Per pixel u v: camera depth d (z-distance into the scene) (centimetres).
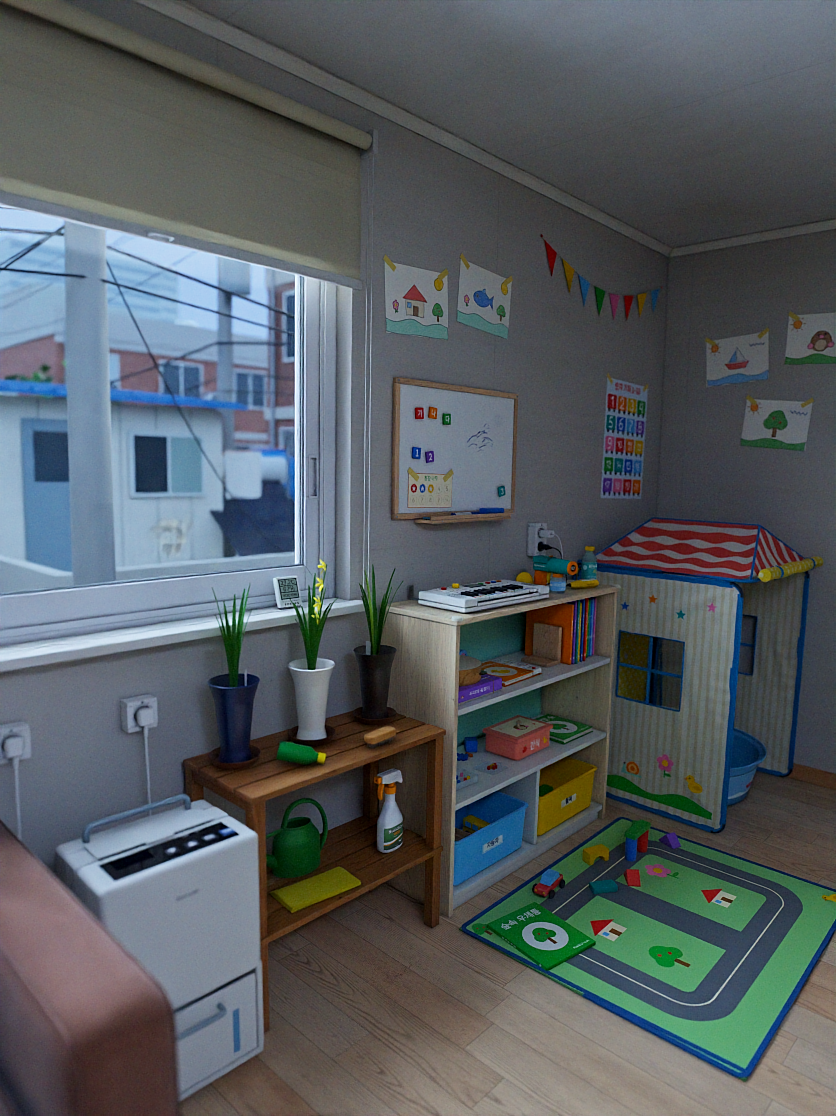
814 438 299.5
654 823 272.5
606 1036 167.2
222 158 169.7
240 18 164.5
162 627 173.9
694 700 266.3
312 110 181.9
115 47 150.0
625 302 310.0
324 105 190.9
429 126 215.8
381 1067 157.4
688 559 275.2
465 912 215.4
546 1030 169.0
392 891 225.6
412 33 169.9
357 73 188.3
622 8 158.1
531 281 262.5
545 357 273.0
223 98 168.9
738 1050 162.2
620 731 288.5
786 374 304.9
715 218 291.0
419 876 219.4
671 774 274.7
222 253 171.4
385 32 169.6
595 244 290.4
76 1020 90.2
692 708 267.3
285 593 199.6
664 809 277.8
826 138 216.8
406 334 220.3
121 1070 89.9
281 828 189.2
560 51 176.0
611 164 242.3
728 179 251.3
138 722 164.9
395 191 211.8
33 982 97.5
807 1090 151.4
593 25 164.8
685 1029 168.7
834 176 244.7
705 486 332.4
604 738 271.6
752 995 180.1
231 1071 155.1
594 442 303.6
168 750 176.8
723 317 320.8
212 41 166.5
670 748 274.4
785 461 308.0
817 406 297.8
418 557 233.8
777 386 307.8
